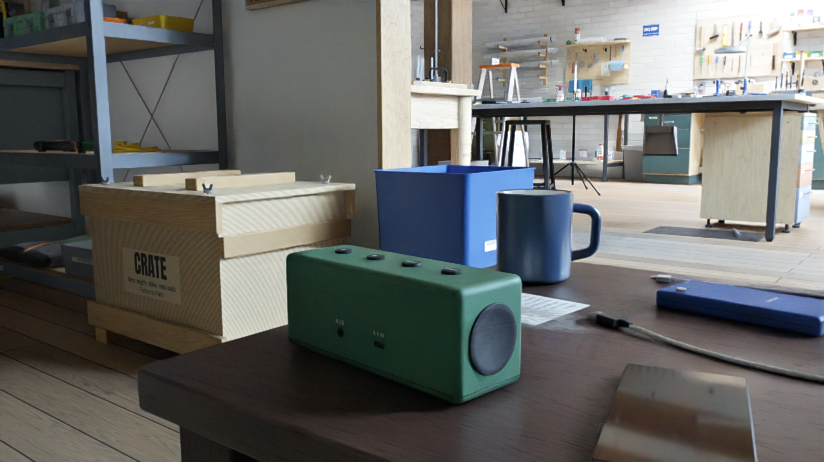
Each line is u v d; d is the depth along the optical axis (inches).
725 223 172.12
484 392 16.54
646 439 13.56
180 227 65.68
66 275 90.84
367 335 18.00
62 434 53.93
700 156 301.16
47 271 93.58
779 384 17.47
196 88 97.94
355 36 78.70
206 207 62.81
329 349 19.27
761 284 28.73
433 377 16.37
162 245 69.18
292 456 15.27
